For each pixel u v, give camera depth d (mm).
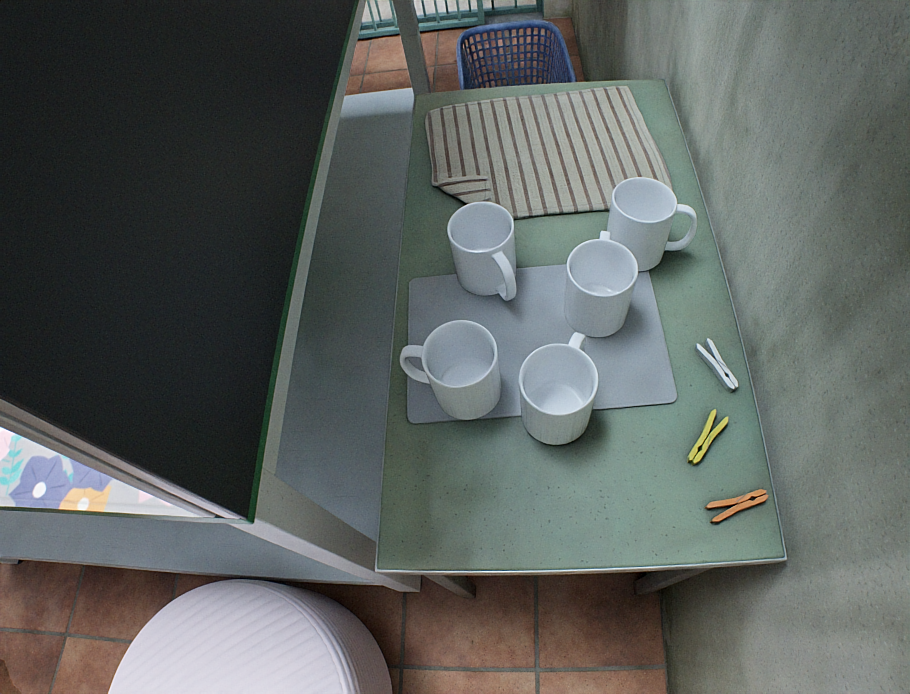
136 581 1338
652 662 1117
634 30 1163
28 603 1340
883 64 374
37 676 1248
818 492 508
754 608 660
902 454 380
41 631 1302
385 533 623
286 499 574
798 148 514
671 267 742
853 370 445
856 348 439
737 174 682
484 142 893
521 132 892
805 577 530
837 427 473
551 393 667
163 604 1303
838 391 470
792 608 556
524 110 919
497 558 595
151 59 339
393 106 1719
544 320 724
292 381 1290
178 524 1156
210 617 939
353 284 1400
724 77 687
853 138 420
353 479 1160
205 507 422
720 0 666
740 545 564
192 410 386
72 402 271
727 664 749
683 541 576
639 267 731
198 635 921
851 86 415
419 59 1608
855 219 428
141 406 329
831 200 463
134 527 1163
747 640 679
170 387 361
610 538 589
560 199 812
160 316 353
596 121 887
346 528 760
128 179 321
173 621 951
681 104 890
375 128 1678
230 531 1136
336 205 1539
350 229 1489
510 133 894
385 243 1449
